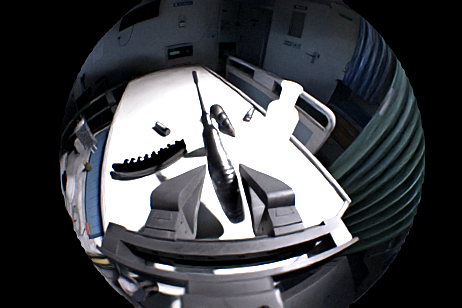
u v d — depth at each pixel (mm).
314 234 59
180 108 302
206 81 425
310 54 1365
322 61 1241
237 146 241
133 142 218
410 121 151
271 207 73
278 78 562
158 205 63
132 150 205
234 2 1767
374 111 1208
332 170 573
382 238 239
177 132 247
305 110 1839
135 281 56
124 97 339
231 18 2173
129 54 900
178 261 59
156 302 65
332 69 1185
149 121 262
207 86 396
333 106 1169
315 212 176
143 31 780
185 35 1168
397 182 215
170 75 465
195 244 52
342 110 1134
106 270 349
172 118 274
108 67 790
